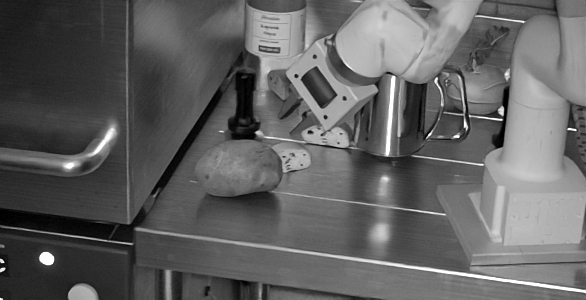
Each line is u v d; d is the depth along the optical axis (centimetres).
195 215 197.4
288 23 214.9
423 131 213.6
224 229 194.5
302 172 209.8
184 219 196.4
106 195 189.6
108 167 187.5
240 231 194.2
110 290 195.6
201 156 212.8
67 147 187.2
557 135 188.3
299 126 190.0
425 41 173.4
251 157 198.7
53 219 198.6
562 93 177.8
